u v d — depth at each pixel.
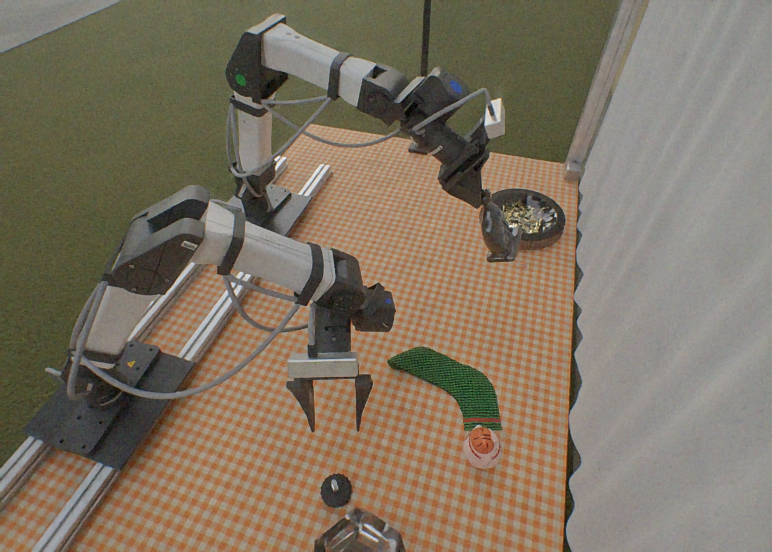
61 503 0.668
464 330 0.875
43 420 0.721
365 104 0.716
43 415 0.727
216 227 0.510
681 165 0.558
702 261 0.427
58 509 0.662
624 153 0.804
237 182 0.975
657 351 0.496
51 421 0.720
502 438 0.726
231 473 0.694
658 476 0.415
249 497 0.670
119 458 0.677
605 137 1.044
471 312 0.905
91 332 0.592
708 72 0.517
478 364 0.822
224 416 0.759
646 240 0.600
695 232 0.449
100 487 0.658
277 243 0.562
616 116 0.950
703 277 0.423
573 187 1.191
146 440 0.732
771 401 0.293
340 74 0.702
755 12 0.453
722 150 0.459
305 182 1.224
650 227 0.591
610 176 0.860
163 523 0.647
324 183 1.220
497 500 0.662
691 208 0.504
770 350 0.295
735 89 0.446
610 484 0.513
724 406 0.333
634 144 0.767
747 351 0.335
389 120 0.713
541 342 0.853
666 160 0.596
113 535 0.637
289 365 0.571
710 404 0.349
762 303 0.329
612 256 0.741
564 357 0.829
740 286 0.362
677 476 0.389
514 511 0.651
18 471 0.673
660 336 0.490
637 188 0.696
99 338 0.603
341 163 1.286
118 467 0.668
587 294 0.878
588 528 0.560
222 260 0.535
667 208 0.556
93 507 0.653
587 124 1.137
